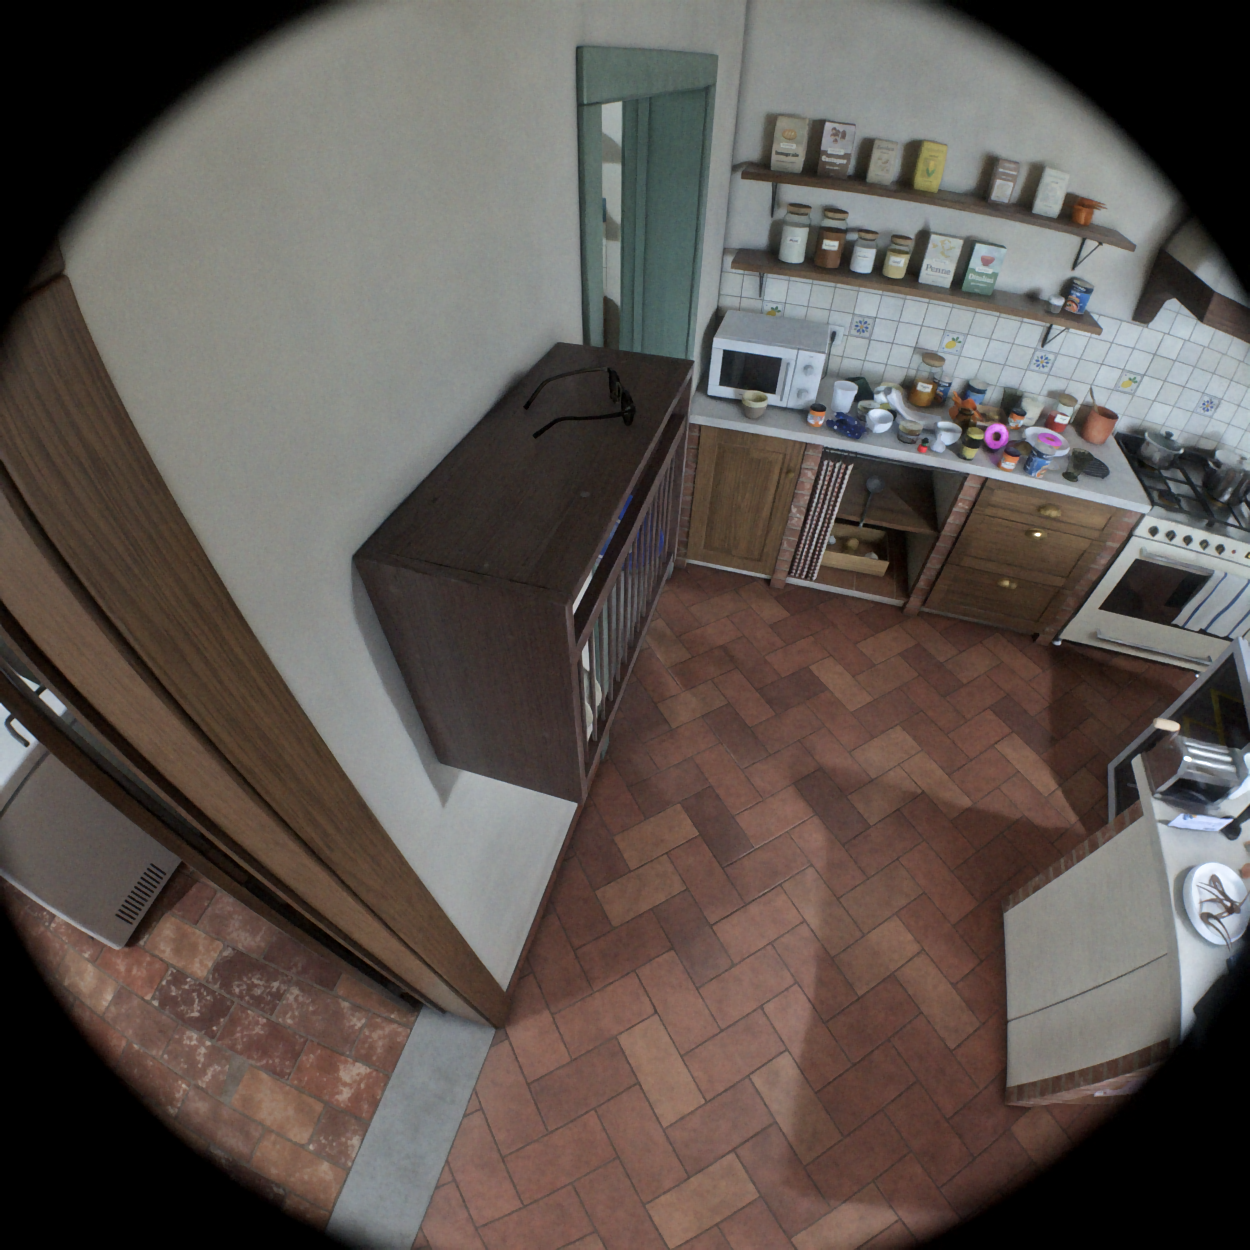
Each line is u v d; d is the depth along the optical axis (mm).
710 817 2225
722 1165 1487
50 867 1460
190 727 478
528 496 727
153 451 393
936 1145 1494
